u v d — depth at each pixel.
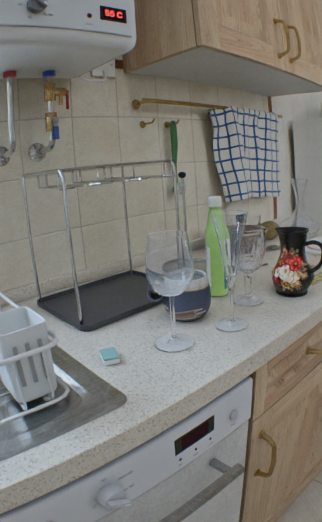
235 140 1.246
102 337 0.685
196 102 1.217
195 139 1.242
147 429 0.450
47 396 0.489
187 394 0.493
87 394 0.502
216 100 1.281
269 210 1.608
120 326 0.729
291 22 1.023
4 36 0.506
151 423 0.453
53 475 0.361
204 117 1.254
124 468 0.460
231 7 0.815
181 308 0.703
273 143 1.423
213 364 0.566
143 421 0.442
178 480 0.555
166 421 0.471
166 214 1.210
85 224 1.018
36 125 0.866
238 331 0.669
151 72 1.024
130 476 0.471
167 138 1.160
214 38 0.791
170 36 0.829
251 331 0.665
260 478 0.770
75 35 0.590
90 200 1.015
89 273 1.034
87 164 0.988
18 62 0.640
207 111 1.259
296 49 1.055
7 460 0.363
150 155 1.127
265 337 0.637
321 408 0.948
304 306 0.752
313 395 0.884
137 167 1.102
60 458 0.374
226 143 1.258
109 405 0.471
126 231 1.020
